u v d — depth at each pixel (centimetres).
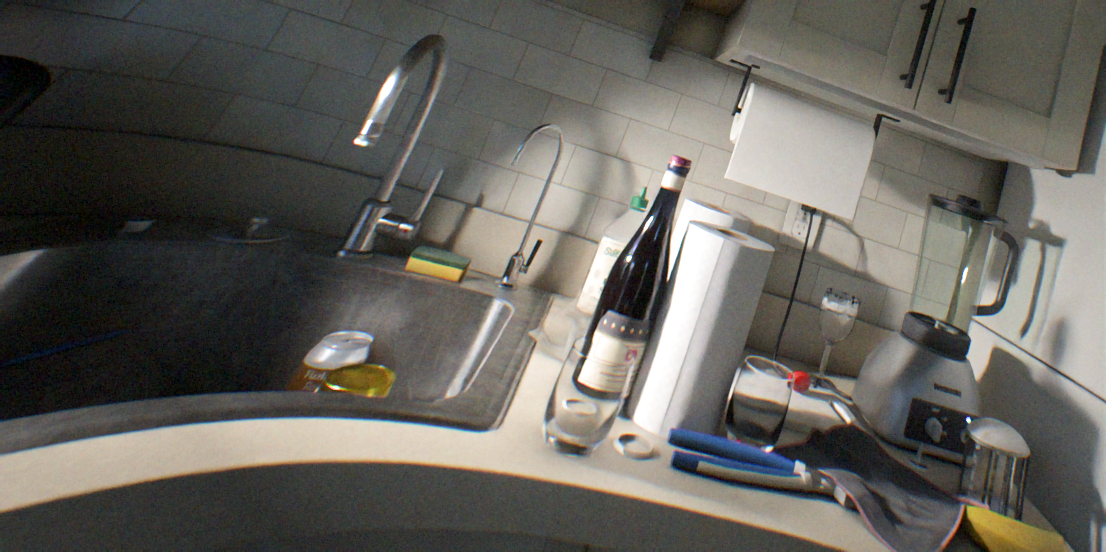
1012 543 82.3
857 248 138.3
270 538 61.7
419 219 112.7
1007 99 118.3
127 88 114.4
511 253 121.4
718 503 71.0
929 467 100.4
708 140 134.2
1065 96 120.3
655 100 132.8
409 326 105.7
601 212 127.3
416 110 114.3
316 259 104.6
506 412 75.1
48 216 109.8
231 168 114.0
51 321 99.4
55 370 98.8
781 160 111.3
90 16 115.1
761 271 88.2
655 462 74.6
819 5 112.3
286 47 119.1
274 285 103.1
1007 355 124.7
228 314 101.7
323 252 106.7
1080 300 112.4
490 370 83.0
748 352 125.7
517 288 115.8
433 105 123.1
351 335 100.7
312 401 69.2
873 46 113.6
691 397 82.1
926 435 103.9
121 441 64.7
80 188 111.1
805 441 93.1
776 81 138.2
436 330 106.4
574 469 68.6
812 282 135.0
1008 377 122.4
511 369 84.7
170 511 61.0
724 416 92.8
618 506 67.0
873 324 136.8
